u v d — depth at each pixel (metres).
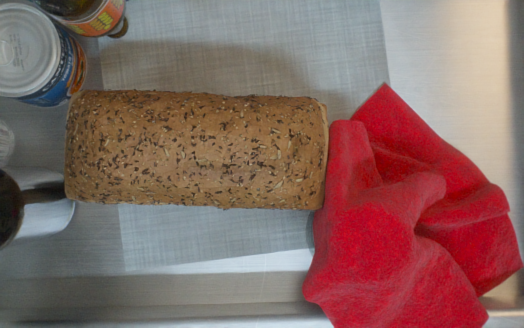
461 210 0.760
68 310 0.797
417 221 0.757
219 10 0.823
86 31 0.671
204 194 0.681
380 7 0.823
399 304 0.716
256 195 0.684
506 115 0.822
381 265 0.675
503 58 0.824
